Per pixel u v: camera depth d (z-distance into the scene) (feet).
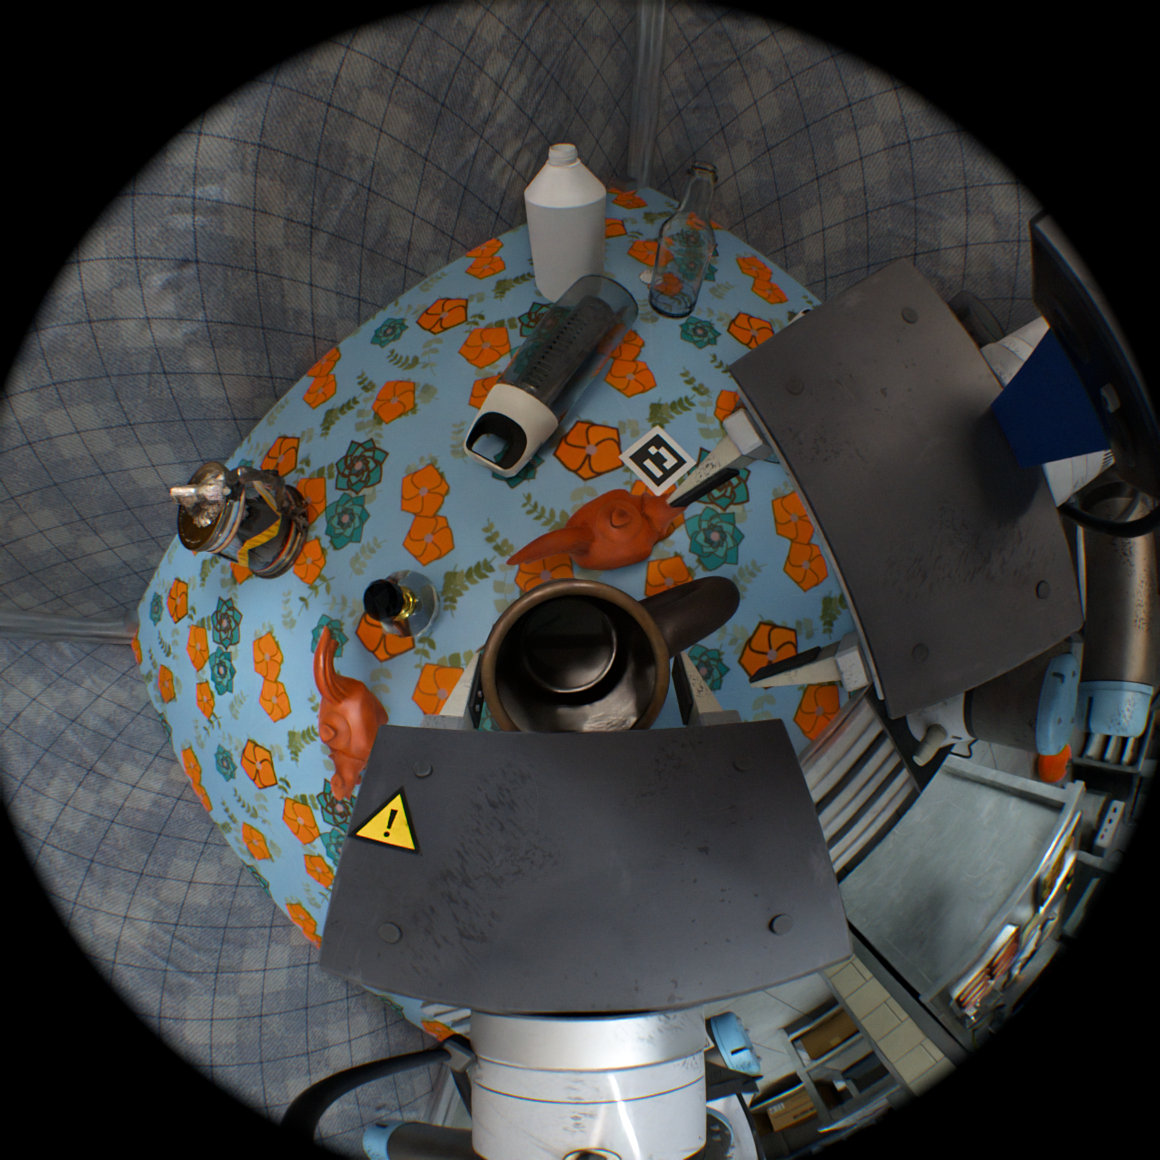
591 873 0.304
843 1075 1.856
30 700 0.444
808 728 1.310
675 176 1.362
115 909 0.370
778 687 1.326
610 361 1.438
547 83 0.674
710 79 0.587
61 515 0.637
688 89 0.712
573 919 0.268
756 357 0.406
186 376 0.929
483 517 1.396
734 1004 3.568
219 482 0.920
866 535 0.372
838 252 1.126
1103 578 0.216
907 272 0.246
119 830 0.689
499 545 1.386
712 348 1.437
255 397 1.337
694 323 1.449
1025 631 0.248
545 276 1.293
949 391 0.267
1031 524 0.229
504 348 1.453
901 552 0.348
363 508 1.411
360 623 1.376
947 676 0.323
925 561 0.330
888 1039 0.792
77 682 0.846
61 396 0.372
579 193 0.881
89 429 0.606
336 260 1.078
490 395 1.212
